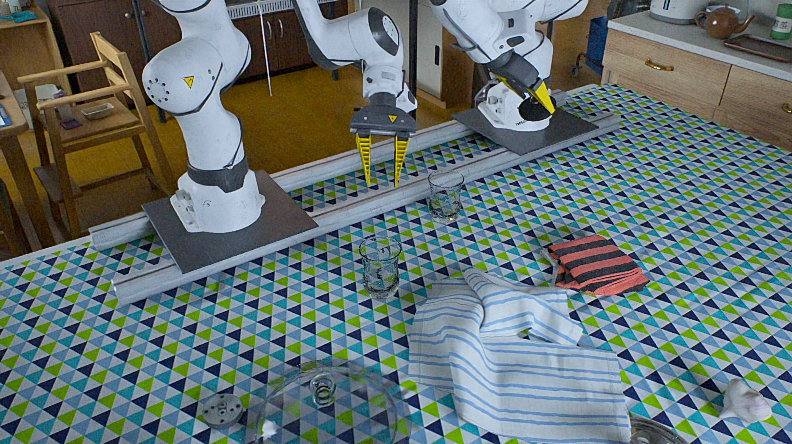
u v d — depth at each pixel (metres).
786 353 1.072
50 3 3.583
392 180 1.574
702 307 1.171
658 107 1.940
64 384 1.025
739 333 1.113
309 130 3.669
